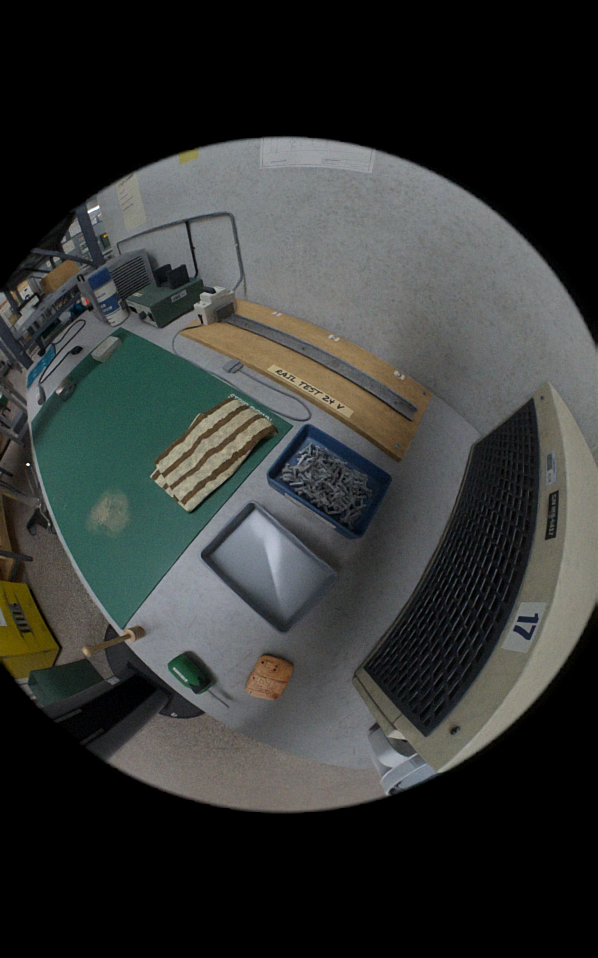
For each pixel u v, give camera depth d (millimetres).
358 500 272
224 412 298
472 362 245
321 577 244
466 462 301
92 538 249
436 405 340
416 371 344
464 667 80
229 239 294
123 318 444
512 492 149
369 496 270
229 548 255
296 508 276
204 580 243
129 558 244
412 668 128
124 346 398
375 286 259
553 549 68
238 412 299
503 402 243
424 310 240
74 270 465
